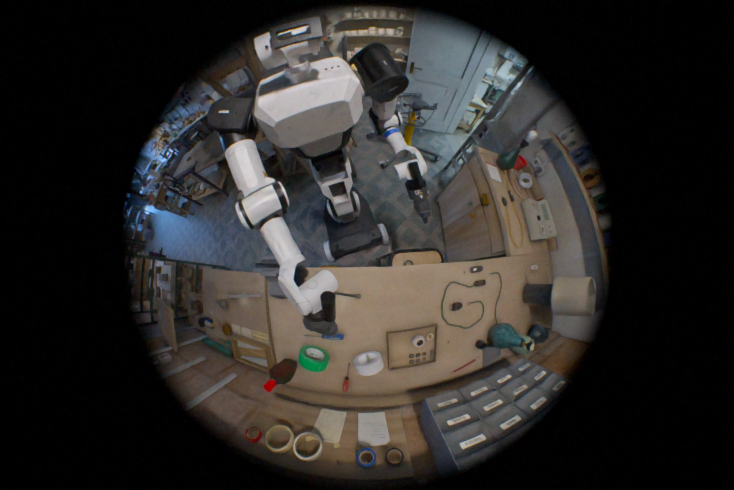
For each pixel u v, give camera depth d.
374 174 1.664
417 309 0.536
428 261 0.810
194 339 0.504
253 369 0.511
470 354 0.481
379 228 1.354
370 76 0.220
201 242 1.536
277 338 0.508
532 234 0.559
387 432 0.245
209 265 1.074
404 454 0.156
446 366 0.476
